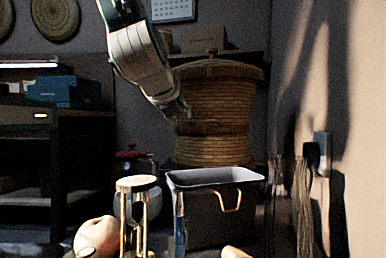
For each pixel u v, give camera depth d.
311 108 0.559
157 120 1.885
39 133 1.468
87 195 1.693
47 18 2.014
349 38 0.380
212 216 0.467
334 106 0.422
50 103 0.621
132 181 0.394
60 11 1.981
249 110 0.711
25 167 2.228
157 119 1.884
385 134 0.280
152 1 1.811
